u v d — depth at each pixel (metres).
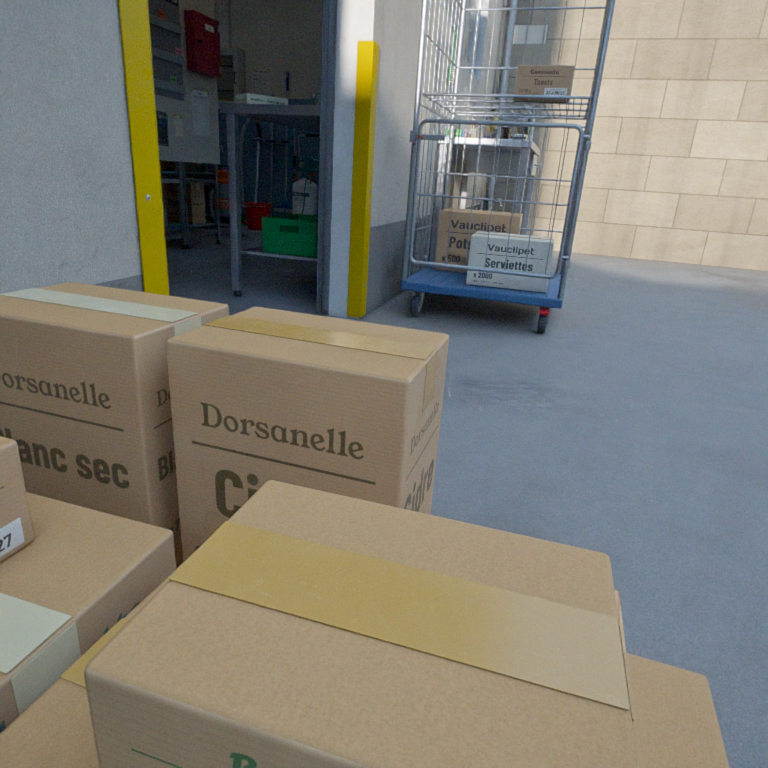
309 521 0.301
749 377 2.055
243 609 0.238
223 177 5.892
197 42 3.810
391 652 0.222
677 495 1.221
